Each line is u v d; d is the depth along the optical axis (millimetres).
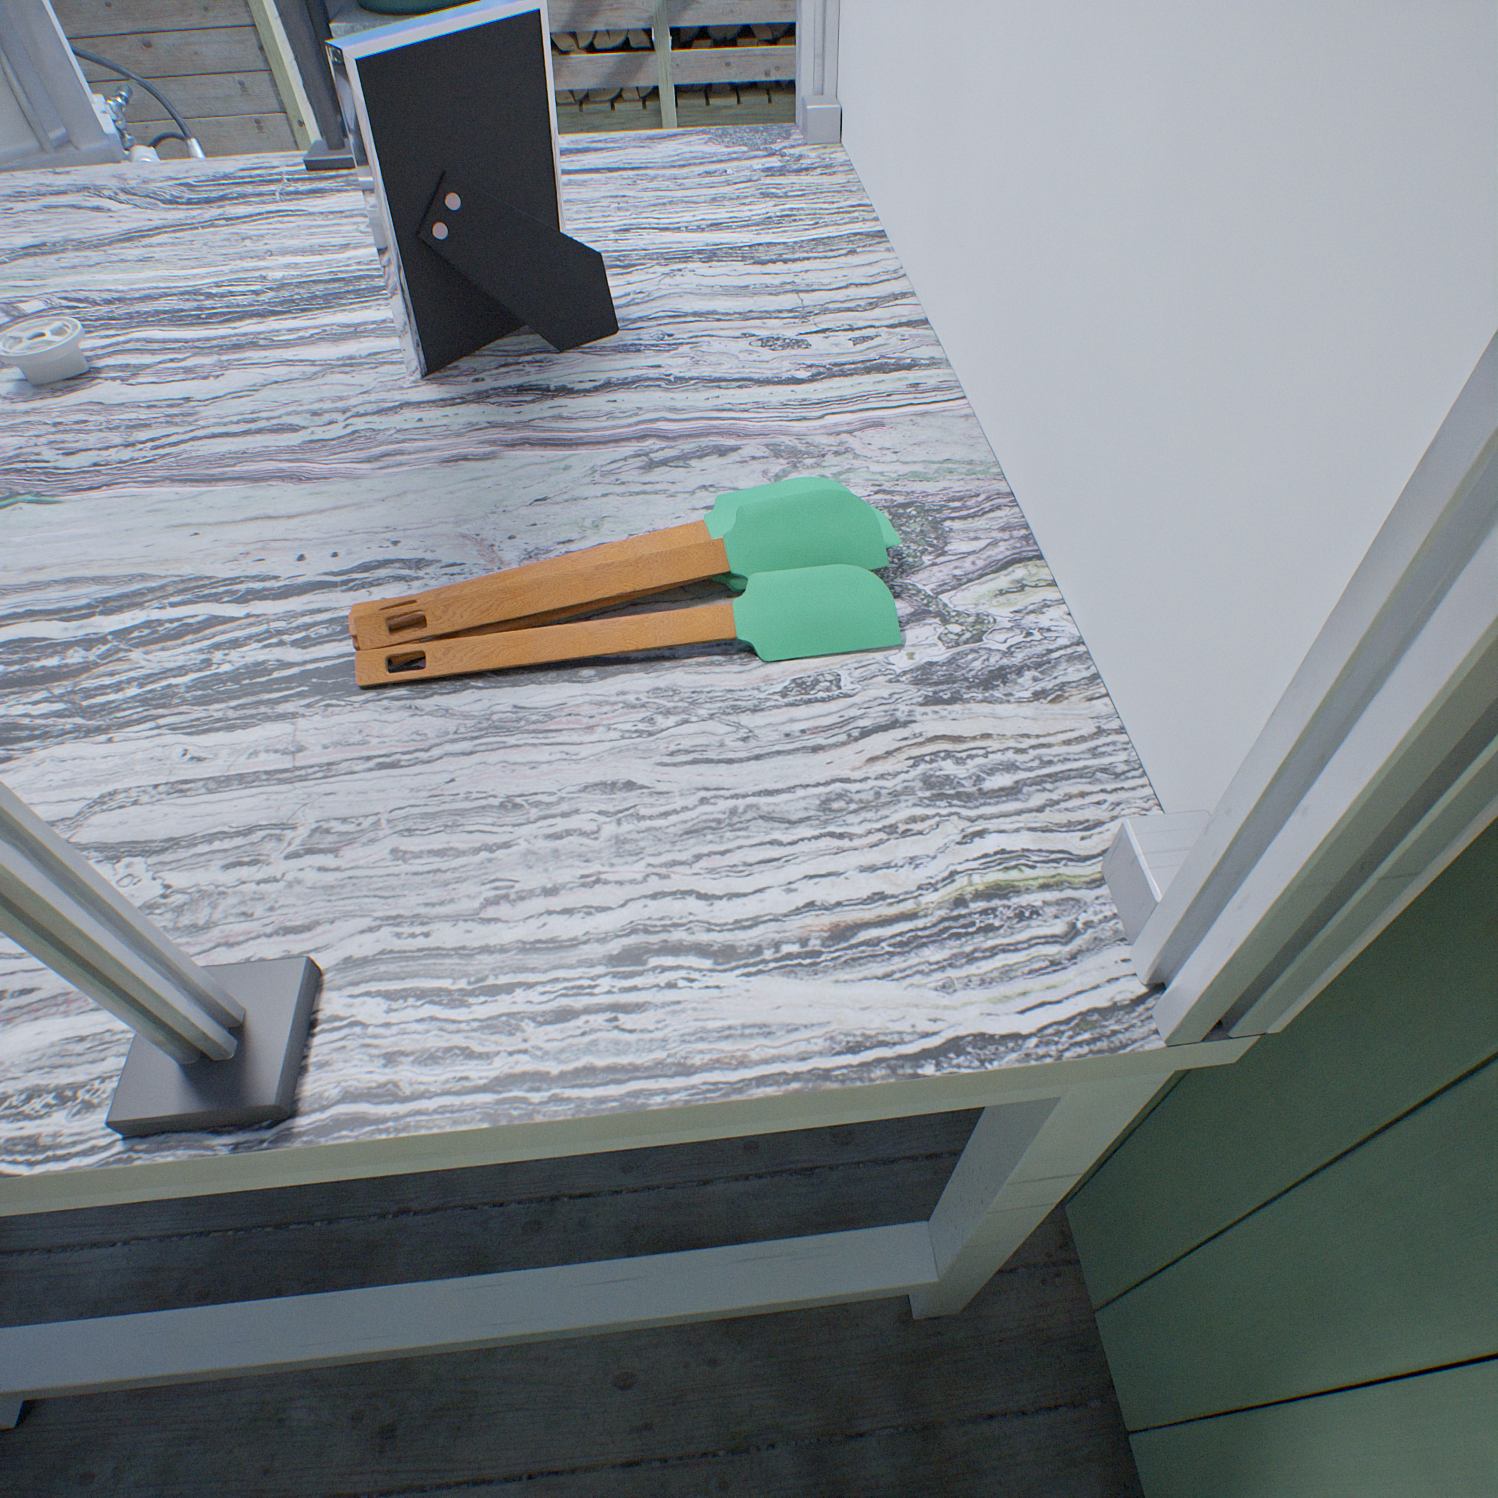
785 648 465
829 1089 329
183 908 377
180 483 575
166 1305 912
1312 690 232
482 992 352
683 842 396
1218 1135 565
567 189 893
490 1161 379
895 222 774
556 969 358
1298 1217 486
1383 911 270
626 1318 714
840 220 833
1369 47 240
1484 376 171
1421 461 189
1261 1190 521
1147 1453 715
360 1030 343
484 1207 973
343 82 504
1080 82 409
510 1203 975
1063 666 461
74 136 1699
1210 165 318
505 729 438
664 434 602
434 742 434
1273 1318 518
